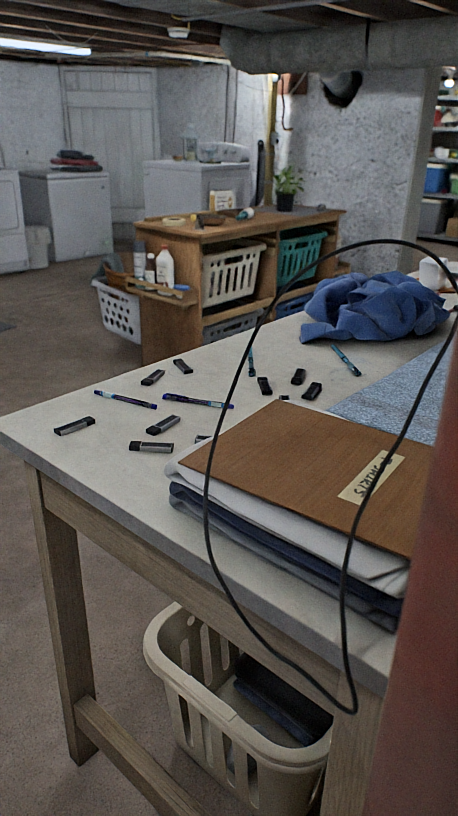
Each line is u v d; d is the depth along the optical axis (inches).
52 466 33.21
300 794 43.48
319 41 134.22
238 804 48.91
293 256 135.50
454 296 67.77
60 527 41.25
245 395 42.04
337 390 43.14
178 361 46.93
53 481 37.42
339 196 209.31
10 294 190.85
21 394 121.32
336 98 206.94
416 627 14.40
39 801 48.82
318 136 207.39
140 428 37.19
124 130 257.40
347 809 26.99
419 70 178.50
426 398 40.20
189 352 49.74
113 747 44.99
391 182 195.17
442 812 15.74
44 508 39.65
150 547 31.92
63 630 44.64
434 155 286.71
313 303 55.52
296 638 23.39
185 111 243.98
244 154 205.18
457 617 13.19
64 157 231.94
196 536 27.55
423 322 52.75
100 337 154.38
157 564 31.99
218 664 57.48
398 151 190.42
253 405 40.56
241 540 26.38
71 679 47.05
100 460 33.58
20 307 177.79
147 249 118.00
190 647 53.50
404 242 25.39
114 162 262.84
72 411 39.19
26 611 67.70
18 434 36.18
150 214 210.03
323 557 23.15
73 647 46.07
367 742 24.58
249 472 27.23
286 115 213.51
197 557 26.30
